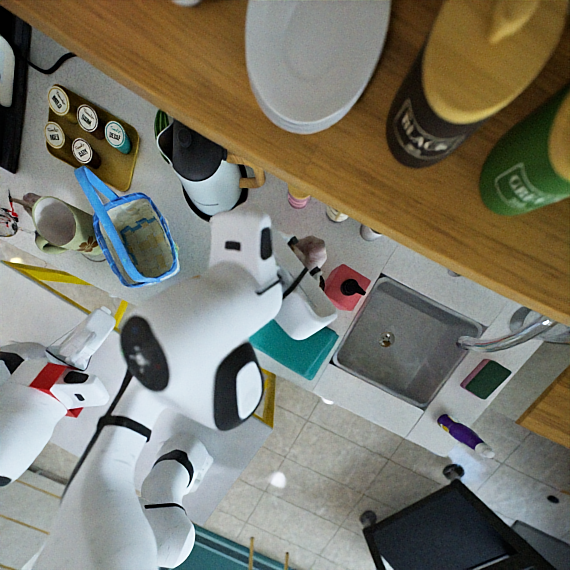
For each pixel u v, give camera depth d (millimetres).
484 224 340
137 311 243
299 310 370
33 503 1837
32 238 782
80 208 752
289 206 715
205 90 324
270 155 335
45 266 1681
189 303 249
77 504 286
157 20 313
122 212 678
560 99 251
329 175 336
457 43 233
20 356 815
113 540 266
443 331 907
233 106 326
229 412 307
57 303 851
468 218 339
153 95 331
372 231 652
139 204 670
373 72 310
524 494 1867
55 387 429
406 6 298
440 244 348
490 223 339
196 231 747
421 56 249
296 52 294
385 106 317
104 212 540
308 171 337
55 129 672
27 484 1928
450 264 362
